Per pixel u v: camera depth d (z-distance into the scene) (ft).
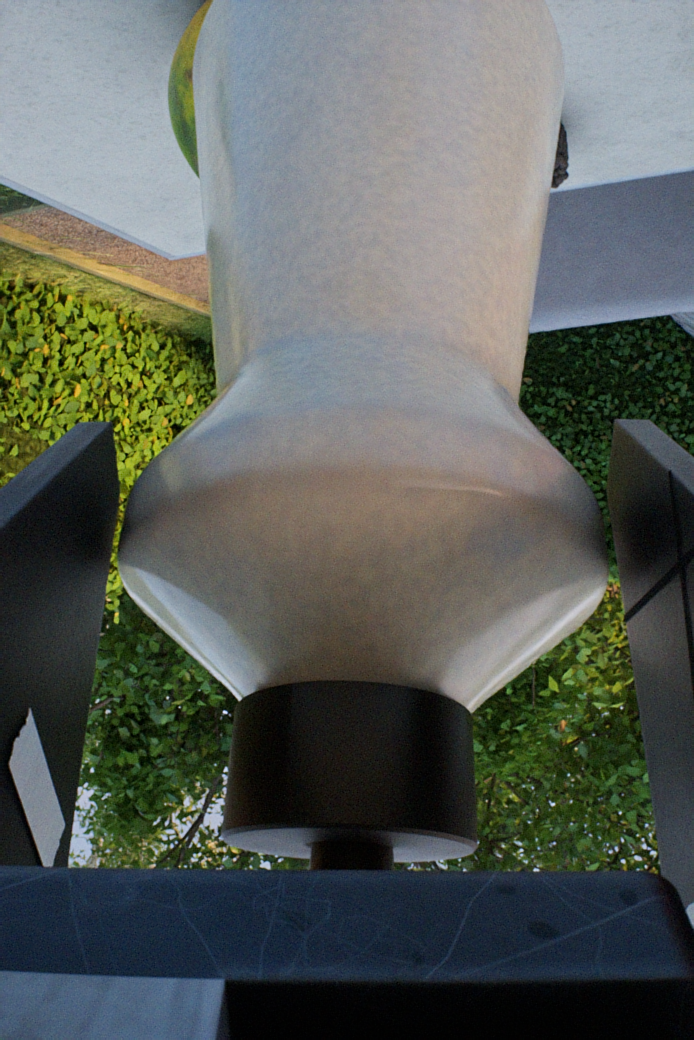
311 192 0.389
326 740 0.302
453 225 0.388
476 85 0.419
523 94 0.444
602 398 14.105
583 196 4.033
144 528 0.327
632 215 3.972
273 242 0.391
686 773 0.285
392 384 0.317
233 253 0.412
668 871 0.301
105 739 30.896
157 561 0.333
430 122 0.400
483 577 0.309
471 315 0.380
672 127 1.198
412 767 0.302
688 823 0.283
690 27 0.911
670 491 0.298
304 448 0.293
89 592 0.338
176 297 12.145
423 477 0.289
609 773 29.916
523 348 0.424
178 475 0.315
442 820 0.301
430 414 0.301
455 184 0.395
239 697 0.355
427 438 0.295
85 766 33.159
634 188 3.960
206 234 0.459
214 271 0.434
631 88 1.064
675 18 0.890
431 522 0.295
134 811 32.059
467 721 0.335
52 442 10.756
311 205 0.387
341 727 0.304
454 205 0.391
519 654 0.347
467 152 0.404
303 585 0.305
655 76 1.032
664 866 0.305
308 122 0.403
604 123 1.173
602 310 4.078
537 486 0.307
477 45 0.428
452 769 0.314
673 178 3.905
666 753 0.304
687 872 0.283
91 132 1.085
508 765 23.950
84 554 0.332
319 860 0.319
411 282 0.371
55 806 0.297
